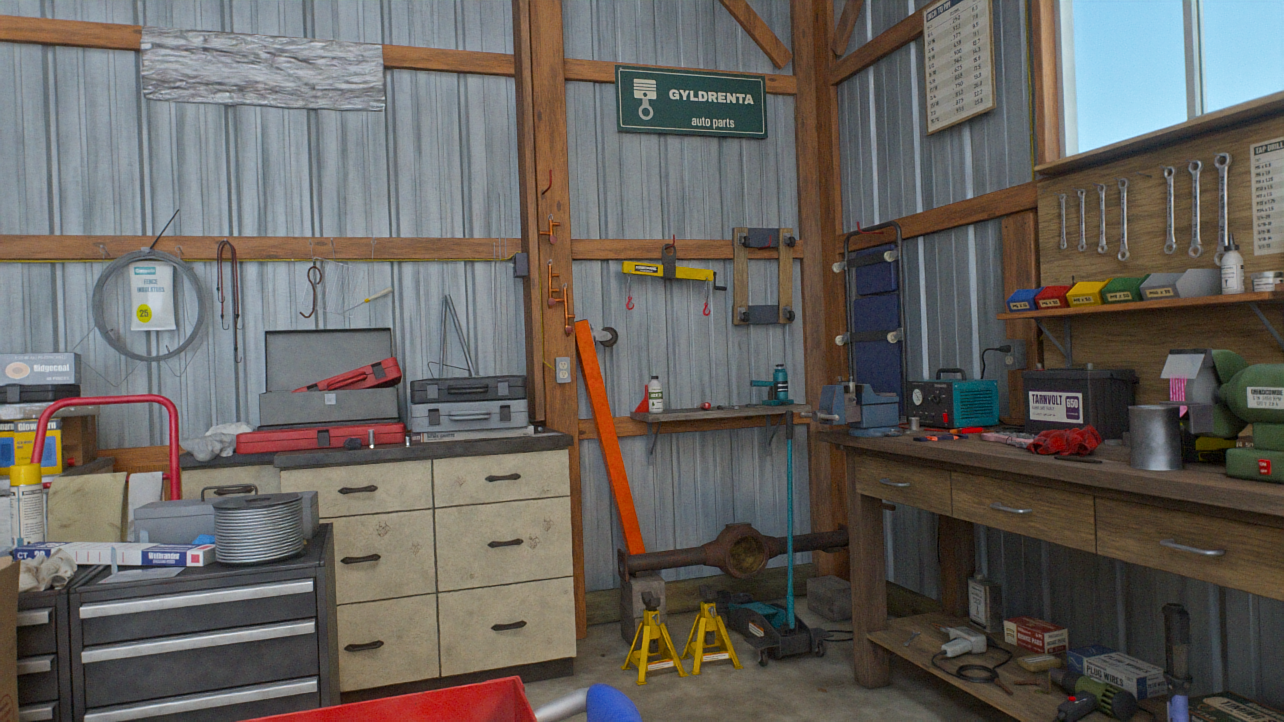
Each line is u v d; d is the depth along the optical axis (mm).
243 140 3356
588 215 3803
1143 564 1837
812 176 4126
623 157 3862
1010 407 2961
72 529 2371
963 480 2385
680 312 3938
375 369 3181
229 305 3332
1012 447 2329
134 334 3226
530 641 3038
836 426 4066
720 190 4012
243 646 1838
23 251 3083
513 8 3626
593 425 3758
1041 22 2700
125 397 2483
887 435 2722
